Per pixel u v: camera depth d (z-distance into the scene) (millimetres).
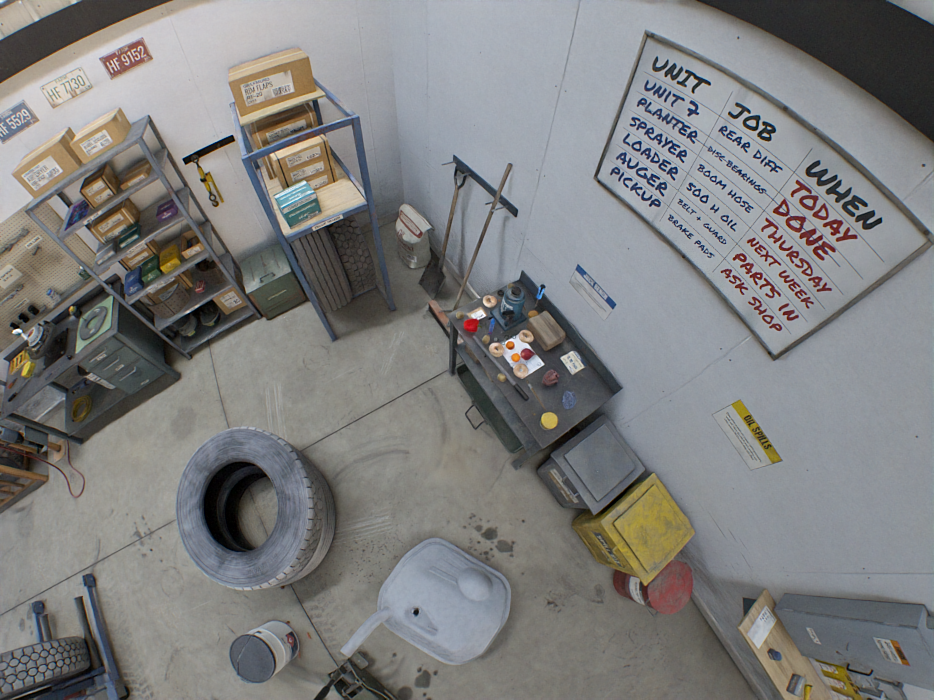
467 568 1921
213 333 2643
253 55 1496
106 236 1558
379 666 1697
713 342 1156
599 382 1879
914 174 342
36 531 1608
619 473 1819
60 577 1493
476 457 2450
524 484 2372
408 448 2450
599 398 1833
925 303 415
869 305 561
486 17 1180
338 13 1558
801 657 1006
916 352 465
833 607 799
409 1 1498
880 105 339
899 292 471
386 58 2037
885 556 614
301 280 2095
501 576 1984
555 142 1360
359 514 2200
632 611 1928
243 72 1349
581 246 1594
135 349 1991
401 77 2125
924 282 404
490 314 2048
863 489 688
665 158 953
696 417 1398
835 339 691
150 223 1692
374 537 2133
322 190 1990
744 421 1139
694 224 993
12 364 1490
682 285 1180
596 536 1851
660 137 922
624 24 757
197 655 1515
